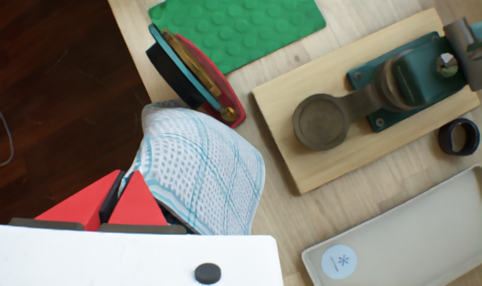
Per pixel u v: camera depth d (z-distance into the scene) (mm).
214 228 230
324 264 458
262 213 467
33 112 1289
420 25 426
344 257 456
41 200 1293
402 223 450
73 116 1276
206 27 464
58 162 1284
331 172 439
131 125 1259
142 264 84
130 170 161
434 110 427
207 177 237
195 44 465
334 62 436
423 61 294
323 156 439
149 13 469
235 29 461
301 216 464
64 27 1273
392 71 354
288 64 461
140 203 132
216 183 252
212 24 463
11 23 1293
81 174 1277
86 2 1265
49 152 1286
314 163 440
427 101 296
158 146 194
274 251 91
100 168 1271
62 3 1273
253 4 459
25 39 1288
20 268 79
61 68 1276
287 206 465
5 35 1296
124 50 1256
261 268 84
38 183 1293
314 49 458
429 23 425
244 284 79
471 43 266
